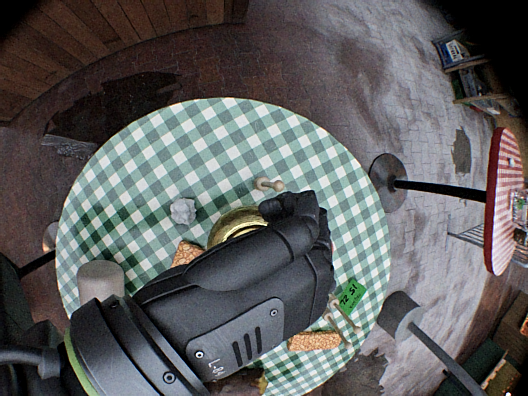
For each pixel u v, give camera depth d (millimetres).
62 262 313
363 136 1260
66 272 319
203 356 65
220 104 266
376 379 2104
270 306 75
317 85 1143
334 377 1948
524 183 1503
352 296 349
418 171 1353
